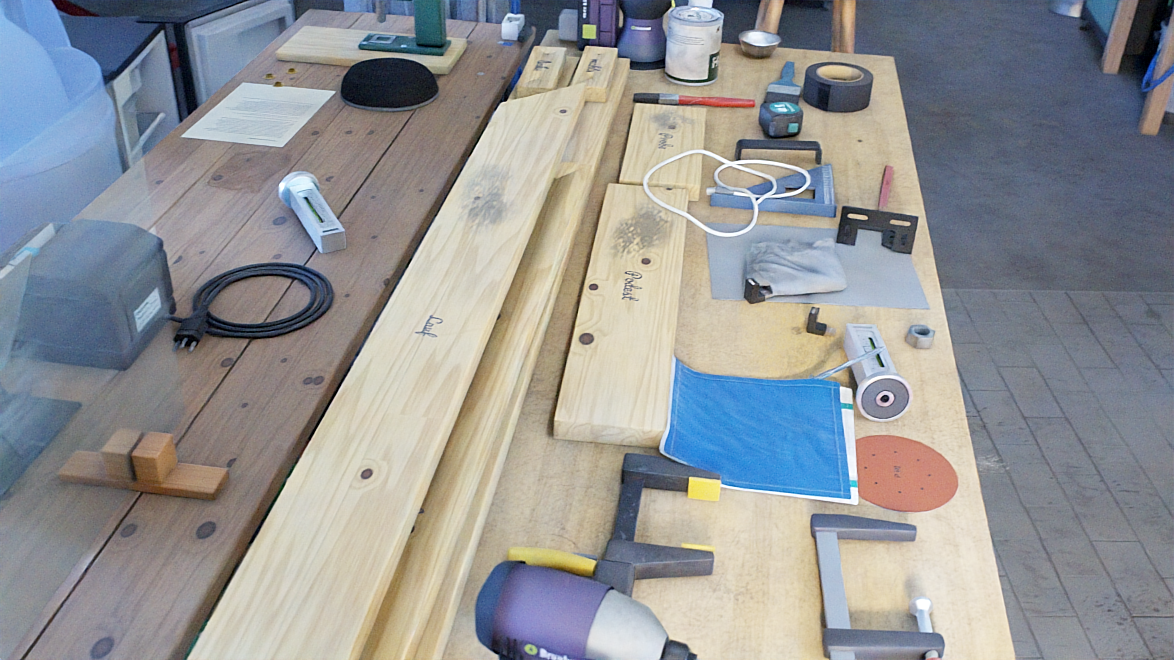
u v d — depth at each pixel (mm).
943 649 1001
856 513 1172
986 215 3498
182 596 1090
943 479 1218
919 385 1362
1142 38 4532
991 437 2589
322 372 1397
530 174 1617
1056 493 2435
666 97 2053
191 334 1423
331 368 1405
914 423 1300
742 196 1717
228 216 1720
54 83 1899
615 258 1536
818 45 4724
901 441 1270
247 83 2155
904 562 1115
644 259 1537
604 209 1653
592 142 1845
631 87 2120
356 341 1471
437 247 1436
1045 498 2421
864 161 1882
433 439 1121
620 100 2066
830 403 1320
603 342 1368
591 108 1962
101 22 3180
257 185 1808
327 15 2493
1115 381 2786
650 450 1246
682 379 1335
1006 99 4292
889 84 2173
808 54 2296
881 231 1673
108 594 1089
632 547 1087
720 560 1110
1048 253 3310
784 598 1071
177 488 1199
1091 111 4219
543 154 1674
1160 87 3957
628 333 1386
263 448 1274
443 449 1147
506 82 2234
